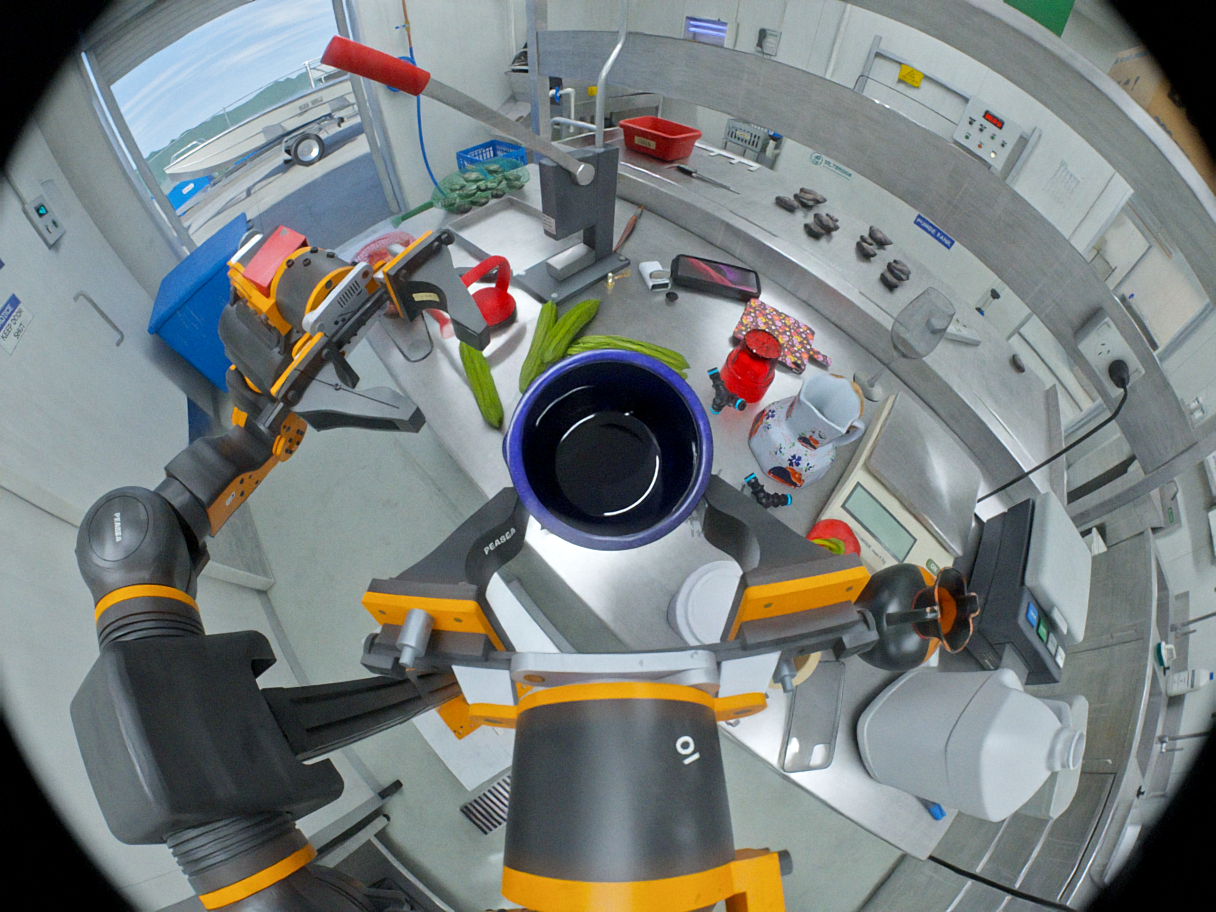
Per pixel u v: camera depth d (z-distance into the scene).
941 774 0.173
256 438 0.290
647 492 0.209
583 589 0.416
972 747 0.153
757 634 0.097
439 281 0.192
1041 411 0.620
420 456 1.451
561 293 0.623
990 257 0.322
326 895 0.063
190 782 0.052
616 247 0.688
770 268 0.691
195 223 3.258
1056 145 0.649
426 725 0.631
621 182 0.803
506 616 0.772
